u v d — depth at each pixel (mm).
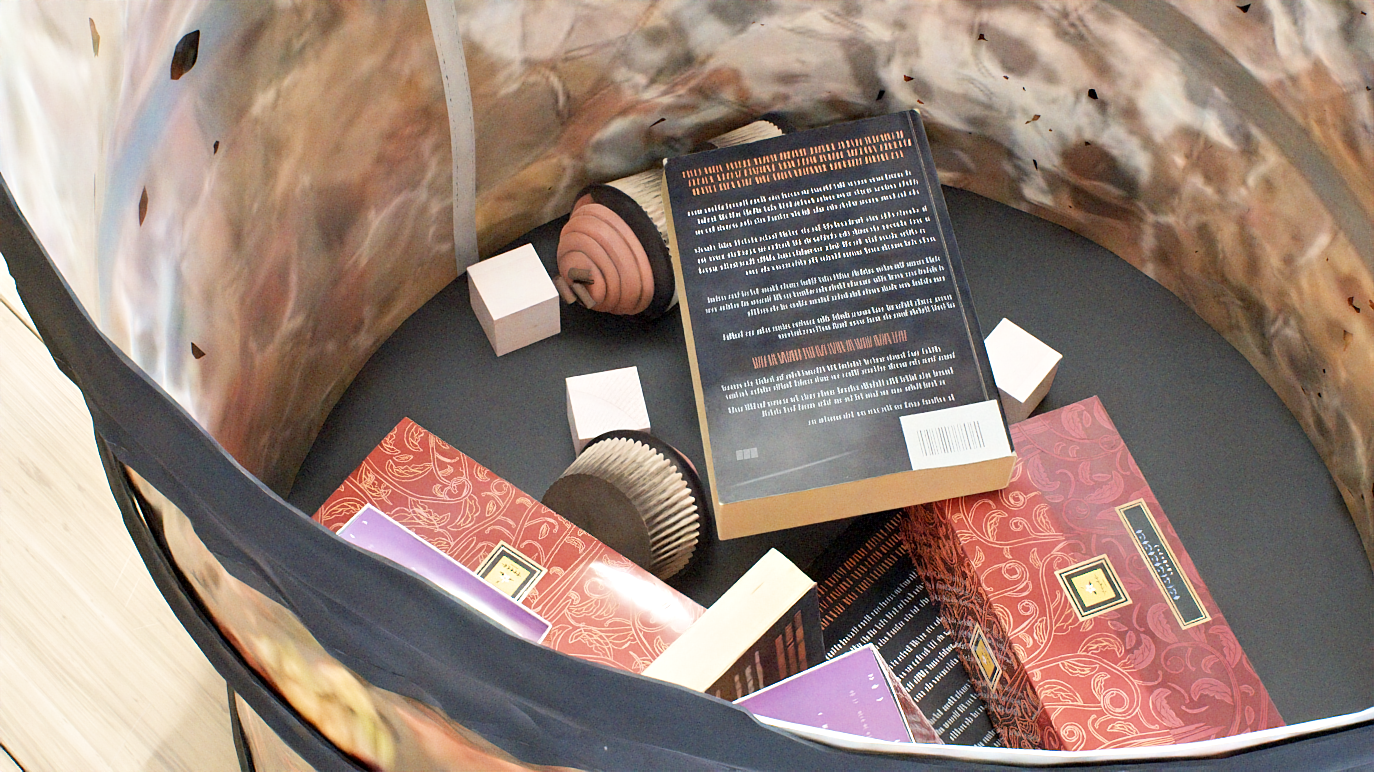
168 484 399
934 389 739
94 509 821
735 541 824
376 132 752
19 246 400
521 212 883
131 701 779
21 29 489
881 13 826
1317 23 720
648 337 873
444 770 439
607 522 768
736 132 863
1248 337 865
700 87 860
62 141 497
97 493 825
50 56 502
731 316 772
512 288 847
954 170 909
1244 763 353
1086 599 718
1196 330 886
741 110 880
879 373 747
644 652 710
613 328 875
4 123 456
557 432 847
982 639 737
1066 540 731
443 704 383
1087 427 756
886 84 865
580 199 853
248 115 673
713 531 826
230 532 388
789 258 785
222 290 676
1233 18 755
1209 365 877
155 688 782
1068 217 905
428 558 650
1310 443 859
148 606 800
